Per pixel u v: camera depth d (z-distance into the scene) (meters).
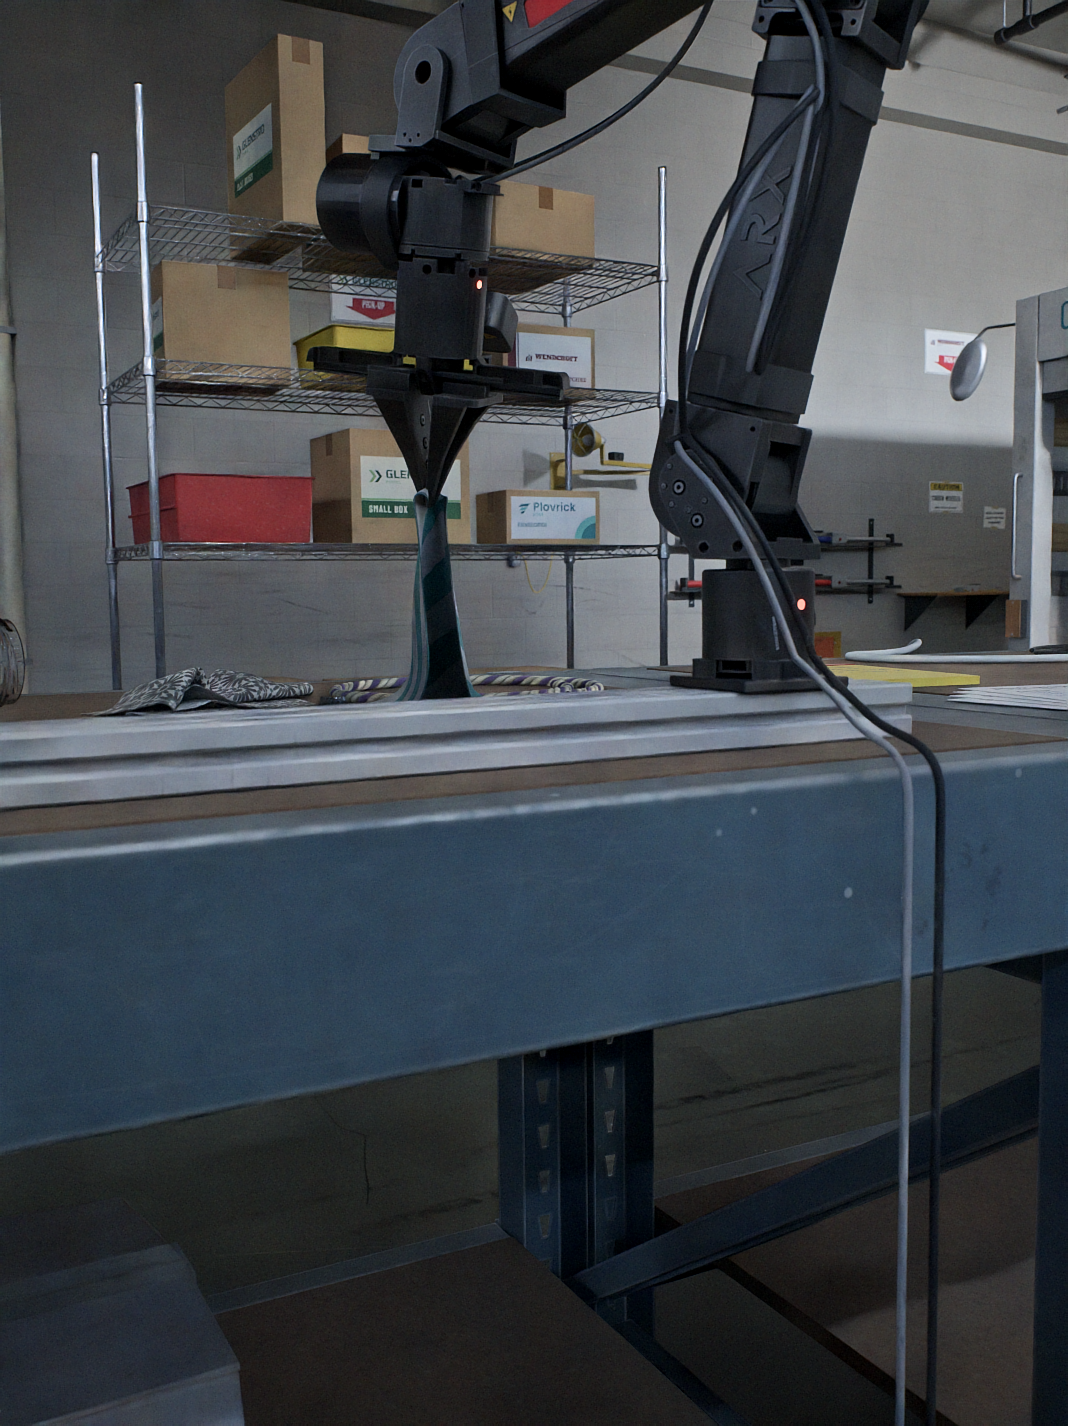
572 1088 1.448
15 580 6.203
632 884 0.570
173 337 3.574
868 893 0.633
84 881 0.465
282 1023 0.502
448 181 0.819
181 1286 0.854
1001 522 9.281
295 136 3.412
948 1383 1.147
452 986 0.534
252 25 6.646
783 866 0.608
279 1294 1.307
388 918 0.519
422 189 0.818
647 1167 1.483
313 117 3.433
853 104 0.674
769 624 0.710
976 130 8.746
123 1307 0.829
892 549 8.843
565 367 3.985
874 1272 1.334
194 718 0.595
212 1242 2.038
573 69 0.787
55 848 0.463
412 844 0.521
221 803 0.550
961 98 8.567
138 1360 0.773
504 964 0.545
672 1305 1.844
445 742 0.630
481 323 0.859
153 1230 0.934
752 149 0.690
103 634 6.543
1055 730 0.793
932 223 8.783
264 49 3.452
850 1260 1.358
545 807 0.548
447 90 0.799
